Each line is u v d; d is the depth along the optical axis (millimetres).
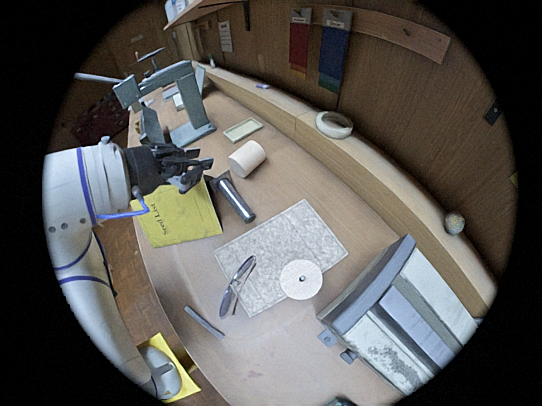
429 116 259
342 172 450
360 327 192
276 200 444
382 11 178
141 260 1165
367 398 163
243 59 681
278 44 470
